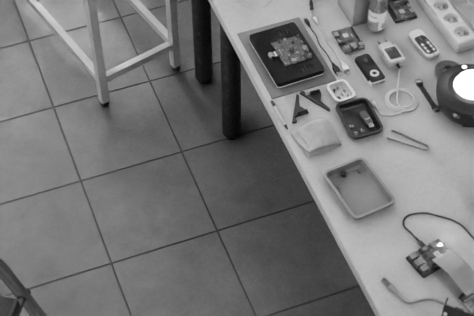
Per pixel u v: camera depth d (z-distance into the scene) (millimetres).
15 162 3581
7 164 3576
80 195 3497
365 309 3230
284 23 2910
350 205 2539
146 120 3689
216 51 3886
